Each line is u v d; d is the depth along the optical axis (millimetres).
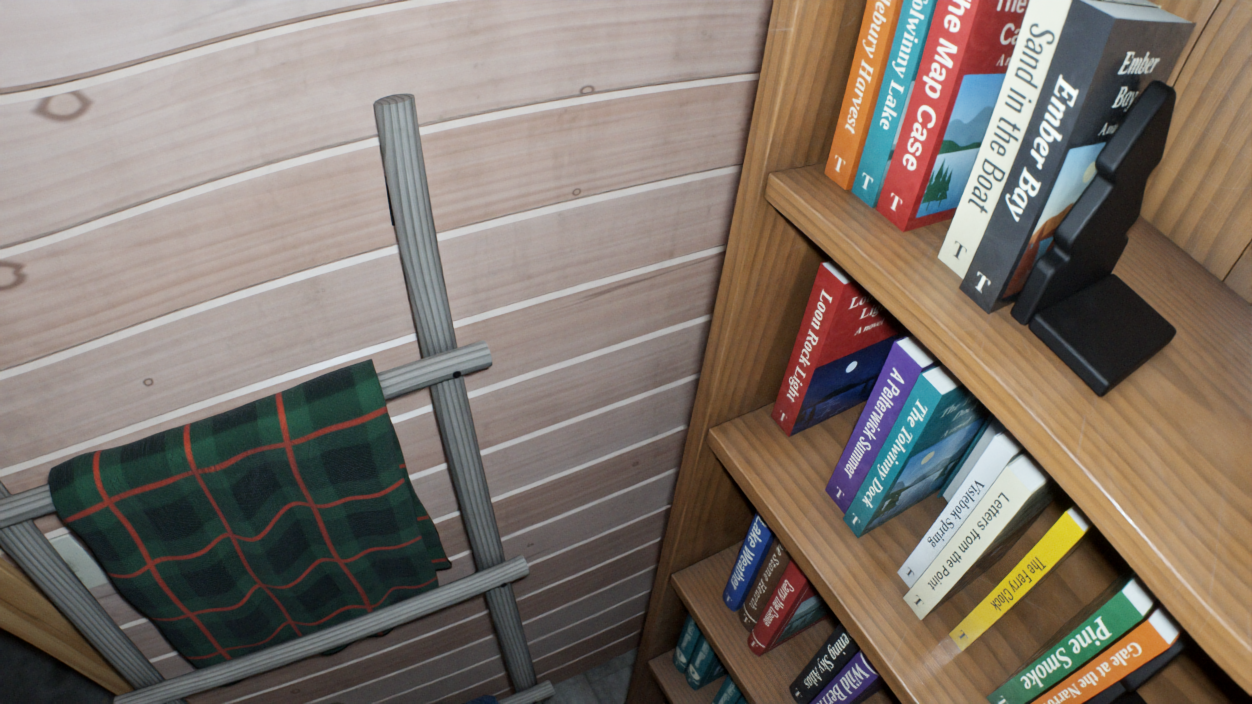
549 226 744
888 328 593
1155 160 319
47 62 382
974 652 489
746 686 736
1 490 492
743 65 720
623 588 1505
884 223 420
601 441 1069
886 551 554
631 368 984
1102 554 556
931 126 368
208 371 634
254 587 699
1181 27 277
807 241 520
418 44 537
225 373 647
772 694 731
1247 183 398
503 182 677
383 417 627
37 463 575
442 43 547
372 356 737
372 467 656
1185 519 273
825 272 521
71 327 515
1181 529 269
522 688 1046
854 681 592
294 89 506
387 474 678
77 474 493
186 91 455
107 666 807
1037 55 293
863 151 421
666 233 839
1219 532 268
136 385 593
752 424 640
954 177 404
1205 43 393
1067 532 376
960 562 455
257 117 504
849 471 556
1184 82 416
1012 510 400
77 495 491
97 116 424
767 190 455
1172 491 285
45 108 399
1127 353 338
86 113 418
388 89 551
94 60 398
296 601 741
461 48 559
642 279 873
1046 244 350
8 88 380
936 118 363
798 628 760
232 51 456
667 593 874
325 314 670
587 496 1159
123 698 644
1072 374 339
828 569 539
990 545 433
